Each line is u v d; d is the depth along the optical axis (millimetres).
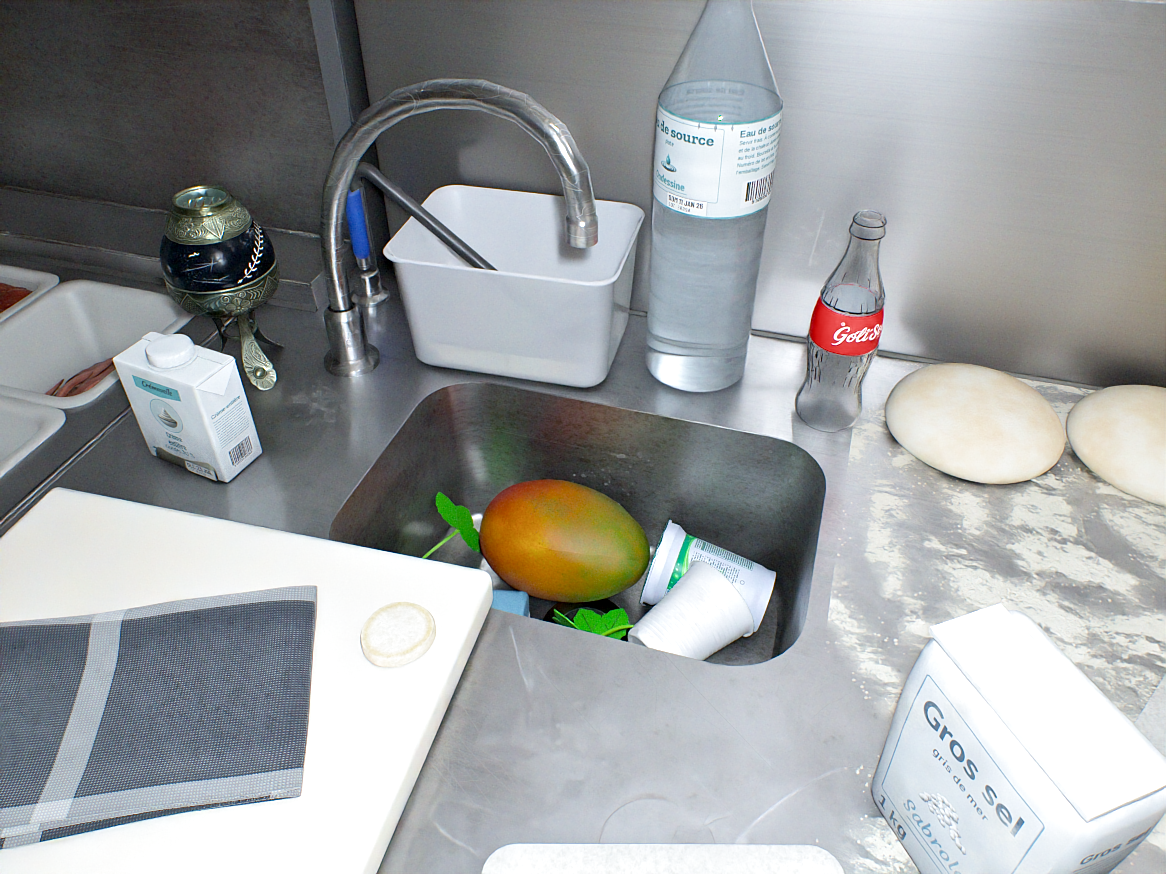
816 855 443
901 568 599
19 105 905
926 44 632
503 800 473
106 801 433
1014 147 656
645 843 456
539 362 737
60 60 856
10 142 939
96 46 834
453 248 756
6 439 748
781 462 715
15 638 503
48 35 843
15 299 872
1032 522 631
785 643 693
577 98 732
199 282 672
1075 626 561
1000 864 372
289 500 648
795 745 498
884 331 778
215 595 542
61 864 418
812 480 695
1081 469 675
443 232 750
